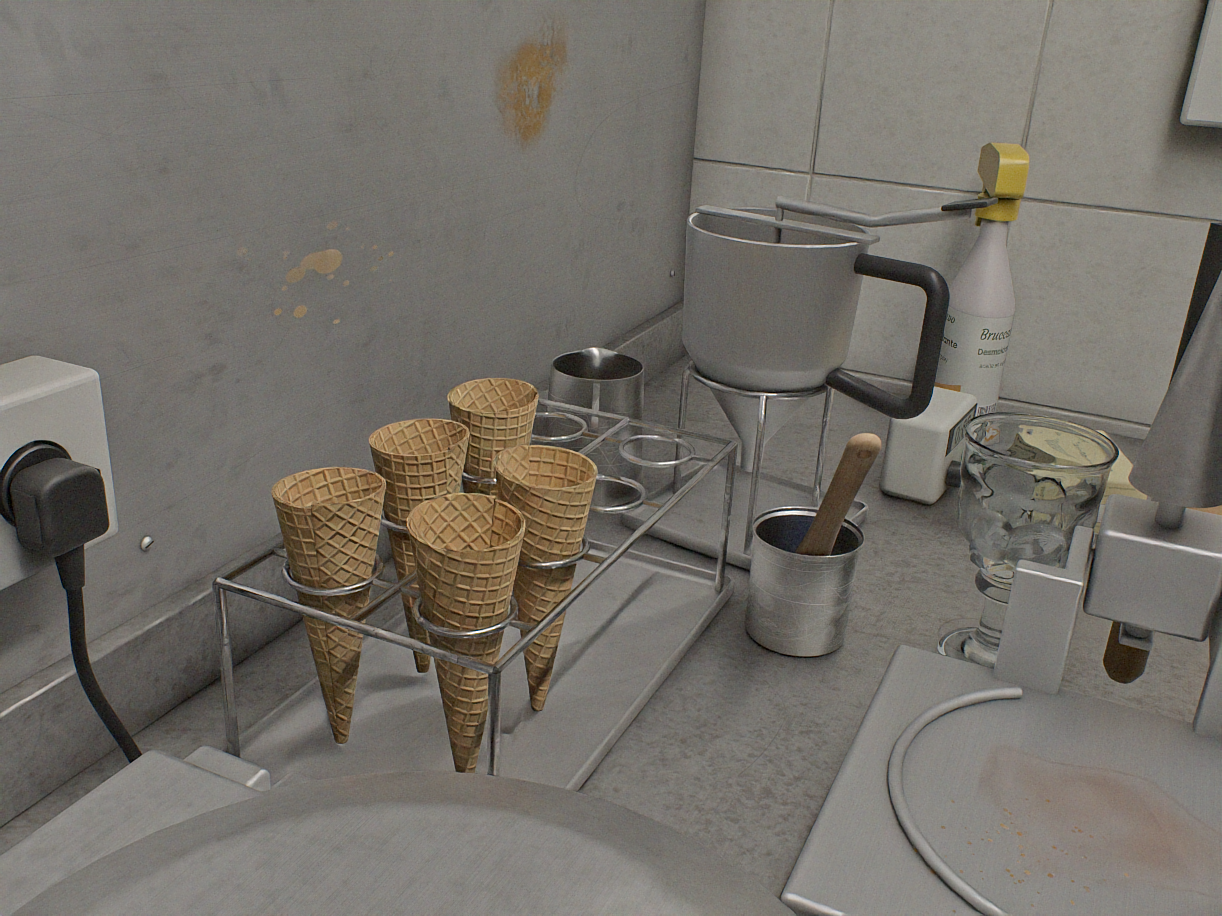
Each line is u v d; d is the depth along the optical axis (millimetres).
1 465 488
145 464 619
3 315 522
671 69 1144
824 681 721
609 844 319
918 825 489
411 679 694
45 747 580
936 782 516
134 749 559
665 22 1107
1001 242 1040
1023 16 1071
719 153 1237
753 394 829
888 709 566
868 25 1131
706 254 804
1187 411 542
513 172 906
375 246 759
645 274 1195
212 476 668
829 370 831
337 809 325
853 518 914
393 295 794
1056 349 1157
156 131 578
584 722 664
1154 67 1040
